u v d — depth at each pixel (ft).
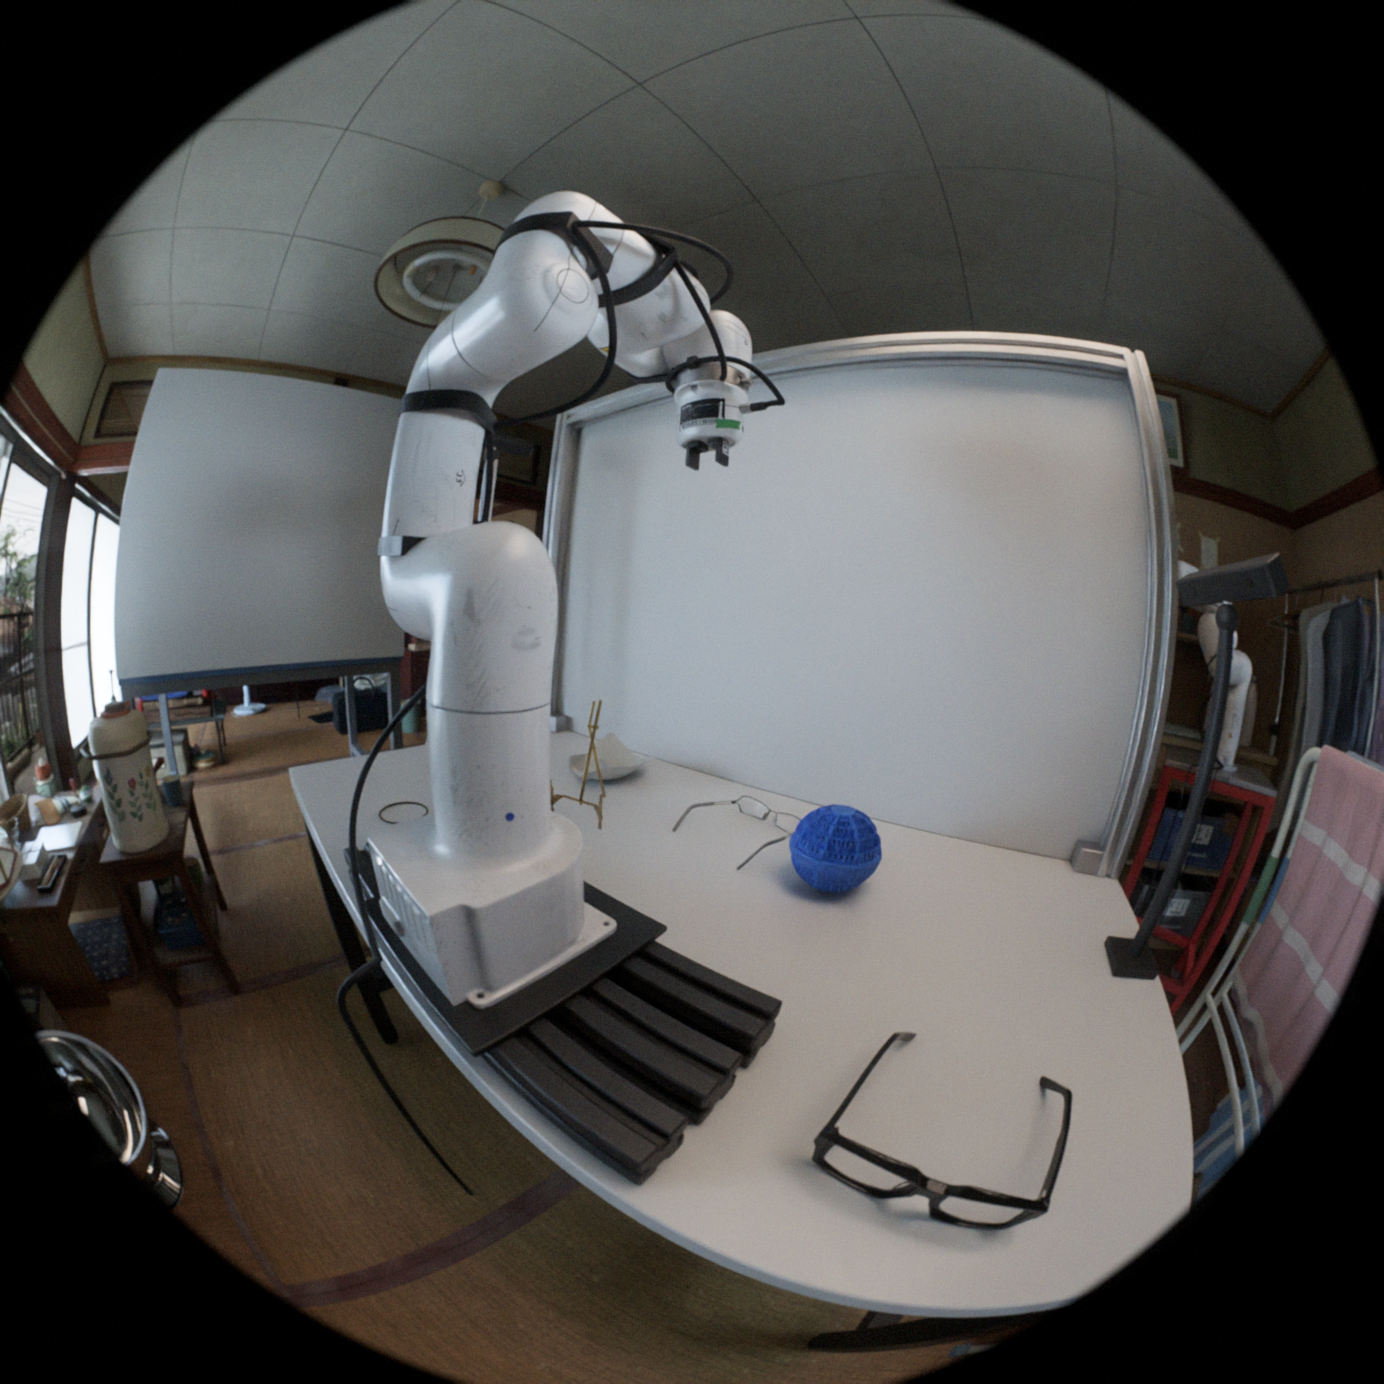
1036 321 3.367
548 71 0.926
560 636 3.316
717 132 1.861
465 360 0.789
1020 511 1.534
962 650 1.775
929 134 1.258
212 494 2.599
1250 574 0.426
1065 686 1.492
